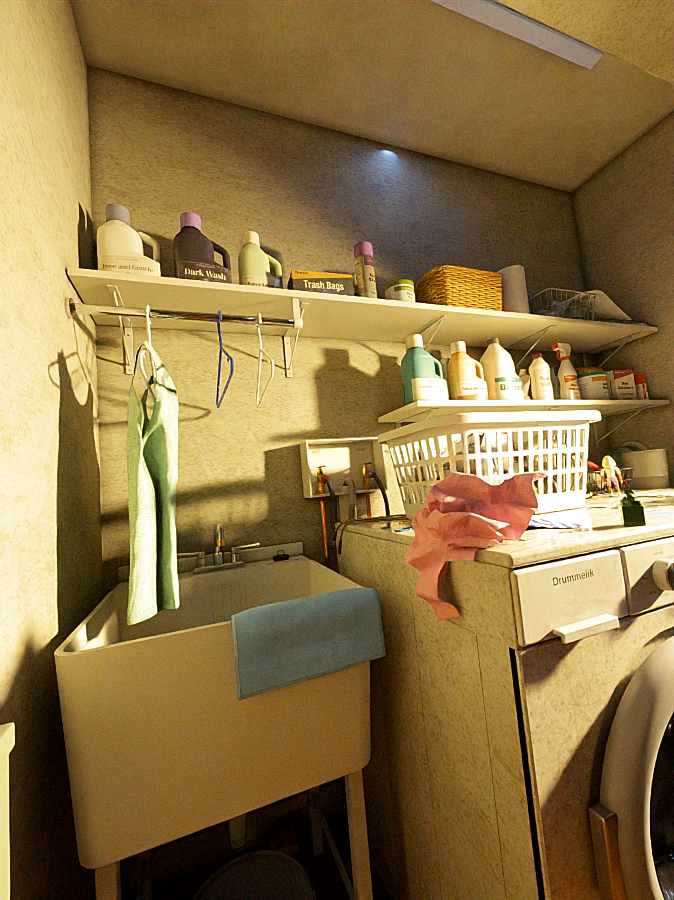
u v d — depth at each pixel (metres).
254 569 1.200
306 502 1.400
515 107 1.590
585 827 0.546
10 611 0.587
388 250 1.649
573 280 2.042
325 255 1.540
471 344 1.717
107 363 1.223
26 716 0.620
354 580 1.105
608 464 1.297
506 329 1.571
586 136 1.761
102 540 1.165
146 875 0.982
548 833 0.523
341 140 1.628
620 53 0.942
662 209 1.724
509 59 1.402
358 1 1.195
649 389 1.809
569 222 2.083
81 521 0.968
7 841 0.276
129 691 0.645
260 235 1.453
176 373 1.293
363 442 1.500
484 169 1.902
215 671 0.694
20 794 0.587
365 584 1.032
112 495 1.188
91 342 1.163
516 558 0.554
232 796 0.694
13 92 0.700
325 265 1.535
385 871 1.008
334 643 0.752
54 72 0.946
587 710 0.571
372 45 1.319
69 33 1.104
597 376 1.642
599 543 0.615
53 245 0.870
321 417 1.457
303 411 1.434
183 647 0.678
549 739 0.541
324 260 1.536
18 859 0.571
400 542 0.846
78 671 0.622
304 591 1.239
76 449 0.959
